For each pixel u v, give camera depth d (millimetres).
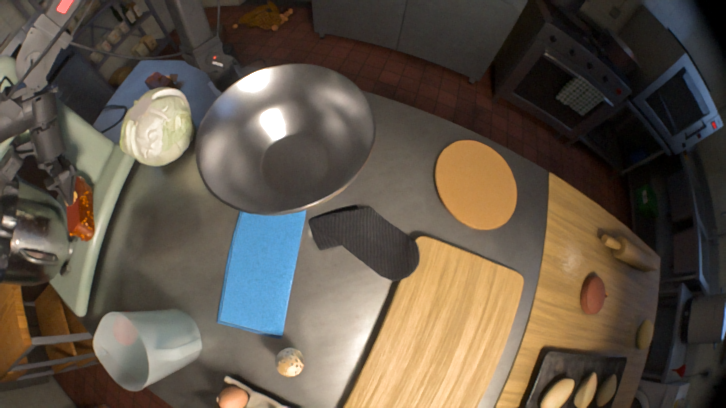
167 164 447
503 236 409
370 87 1585
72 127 279
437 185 424
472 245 405
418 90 1587
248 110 395
